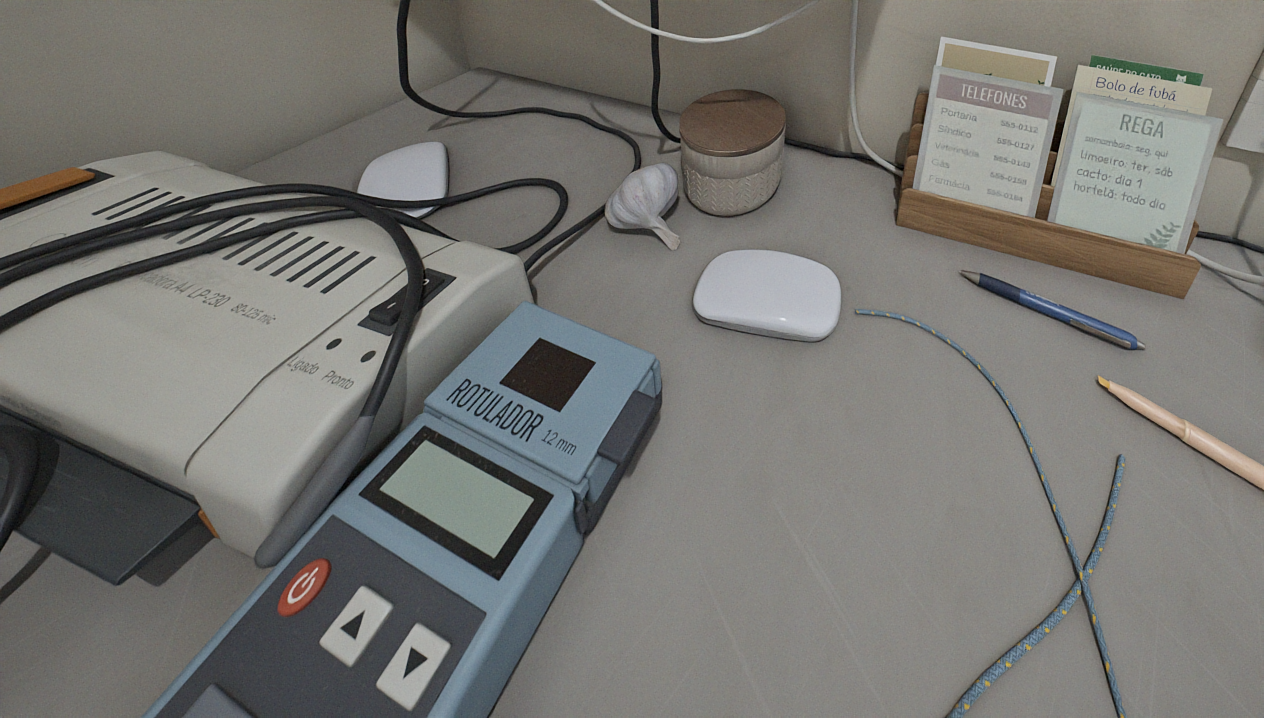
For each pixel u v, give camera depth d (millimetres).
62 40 301
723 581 194
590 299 305
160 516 178
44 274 225
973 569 205
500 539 172
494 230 350
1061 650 185
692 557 200
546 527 177
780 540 207
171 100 350
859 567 202
